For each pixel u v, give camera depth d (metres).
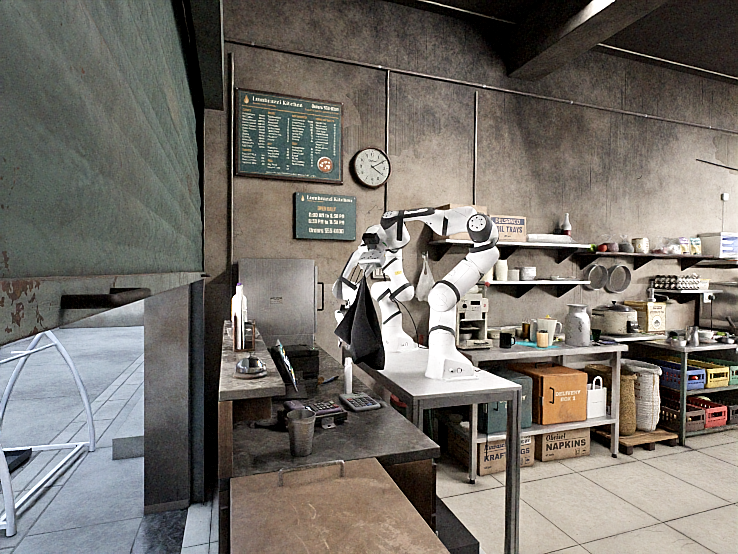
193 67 2.390
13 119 0.297
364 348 1.672
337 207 2.924
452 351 1.691
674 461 3.039
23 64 0.306
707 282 3.891
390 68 3.025
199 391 2.440
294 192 2.843
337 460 0.936
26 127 0.317
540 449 3.020
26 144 0.310
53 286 0.310
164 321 2.326
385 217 1.830
